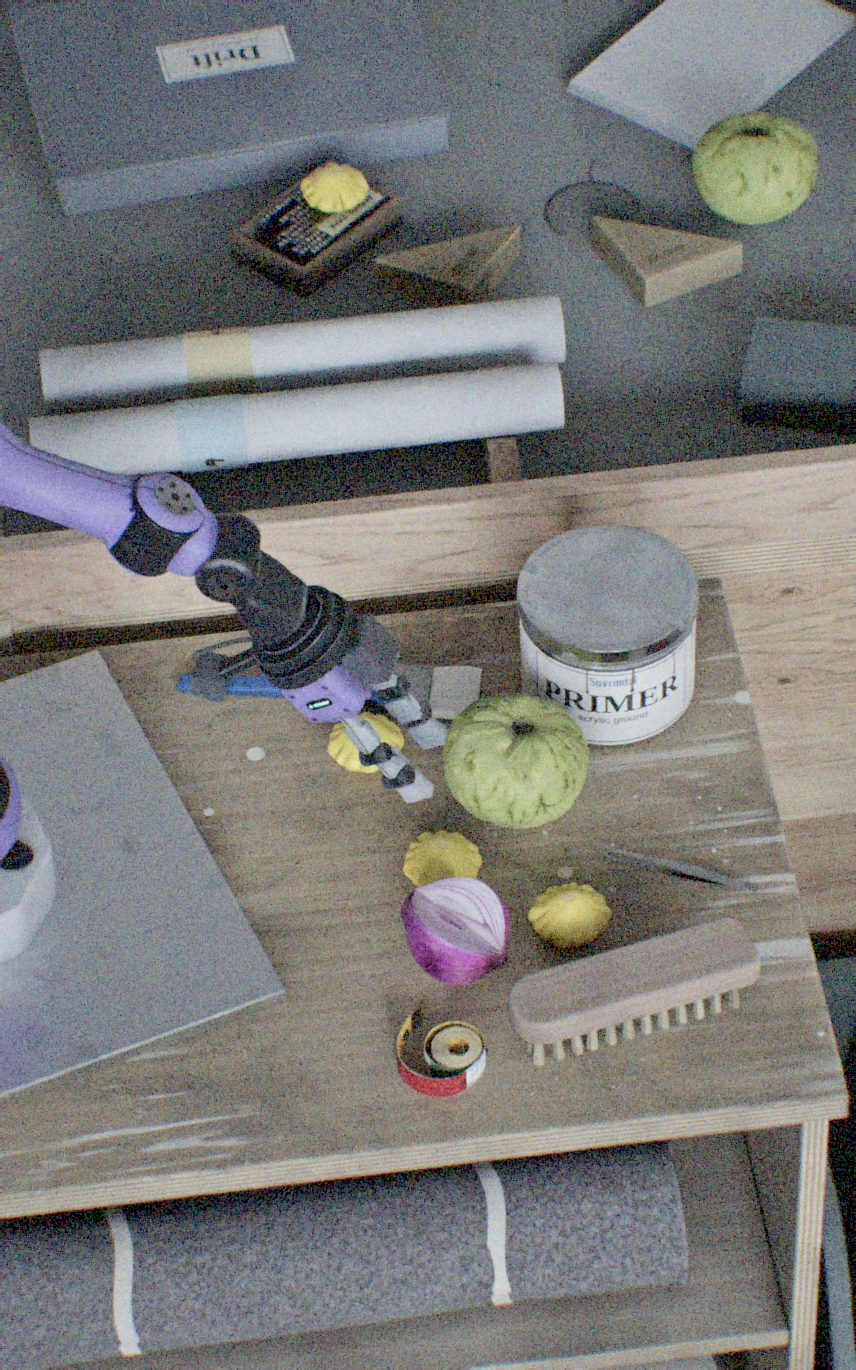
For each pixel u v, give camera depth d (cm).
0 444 238.0
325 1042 261.7
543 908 266.1
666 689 276.6
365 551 289.1
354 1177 279.3
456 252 312.9
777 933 266.7
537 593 275.9
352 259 316.8
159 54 330.7
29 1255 274.3
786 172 312.3
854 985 322.5
